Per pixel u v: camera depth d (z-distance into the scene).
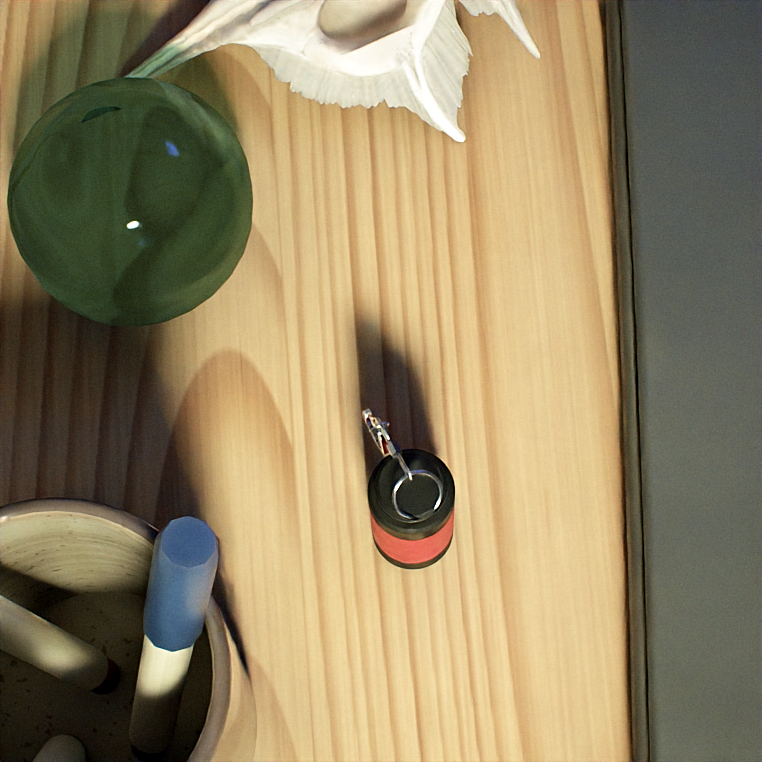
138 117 0.625
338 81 0.610
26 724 0.568
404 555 0.567
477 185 0.616
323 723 0.573
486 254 0.610
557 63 0.626
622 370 0.589
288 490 0.591
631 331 0.585
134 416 0.599
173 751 0.565
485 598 0.581
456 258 0.610
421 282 0.608
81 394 0.601
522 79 0.625
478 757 0.569
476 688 0.574
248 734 0.540
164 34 0.632
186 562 0.444
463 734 0.571
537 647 0.577
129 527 0.491
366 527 0.588
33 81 0.629
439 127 0.616
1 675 0.571
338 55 0.605
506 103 0.623
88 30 0.633
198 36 0.613
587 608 0.580
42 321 0.607
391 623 0.580
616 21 0.612
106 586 0.571
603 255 0.609
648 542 0.561
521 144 0.619
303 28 0.604
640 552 0.568
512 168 0.617
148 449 0.596
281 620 0.581
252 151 0.621
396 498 0.536
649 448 0.568
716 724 0.546
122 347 0.604
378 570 0.584
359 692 0.575
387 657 0.577
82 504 0.492
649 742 0.548
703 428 0.569
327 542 0.587
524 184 0.616
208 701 0.568
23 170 0.621
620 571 0.583
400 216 0.614
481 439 0.594
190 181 0.618
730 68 0.599
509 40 0.629
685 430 0.569
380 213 0.614
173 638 0.477
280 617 0.581
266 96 0.625
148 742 0.544
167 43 0.613
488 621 0.580
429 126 0.621
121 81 0.622
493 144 0.619
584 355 0.600
